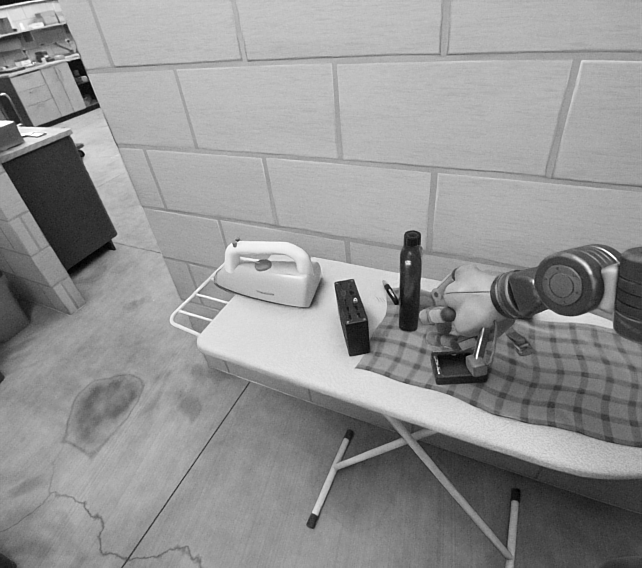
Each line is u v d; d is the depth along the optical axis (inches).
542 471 51.75
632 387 25.74
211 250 53.76
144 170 49.81
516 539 48.13
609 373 26.80
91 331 87.71
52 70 245.29
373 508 52.91
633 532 46.88
